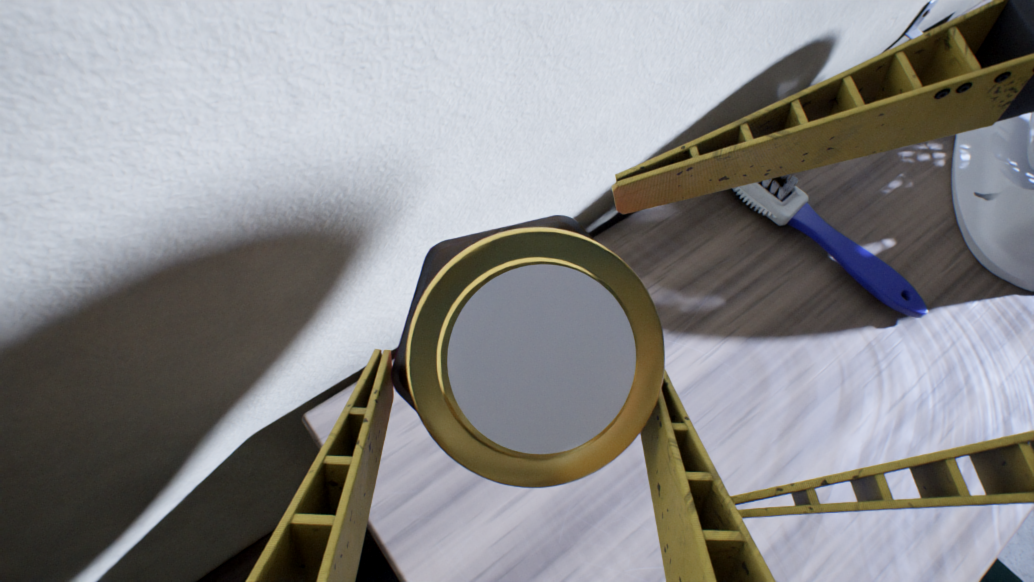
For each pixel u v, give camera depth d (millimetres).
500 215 355
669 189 170
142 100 165
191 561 482
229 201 213
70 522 314
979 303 462
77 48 144
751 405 399
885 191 503
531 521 349
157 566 443
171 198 196
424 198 291
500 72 253
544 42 256
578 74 292
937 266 473
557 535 347
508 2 225
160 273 219
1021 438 121
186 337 257
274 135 204
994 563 1027
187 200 201
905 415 410
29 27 134
